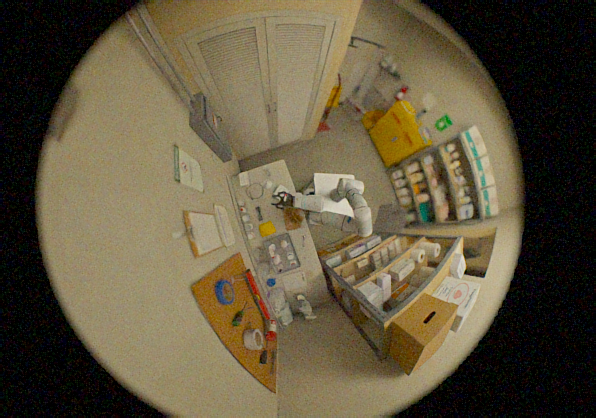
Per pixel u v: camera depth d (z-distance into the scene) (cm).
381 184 227.8
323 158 234.6
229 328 38.6
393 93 155.1
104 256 10.8
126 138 21.6
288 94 123.5
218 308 40.6
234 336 37.8
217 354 24.7
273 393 23.1
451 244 112.8
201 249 50.5
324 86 118.4
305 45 64.8
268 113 145.5
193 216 53.2
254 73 86.2
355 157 235.5
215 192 91.0
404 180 193.5
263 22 38.7
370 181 228.6
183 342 18.0
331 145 238.8
